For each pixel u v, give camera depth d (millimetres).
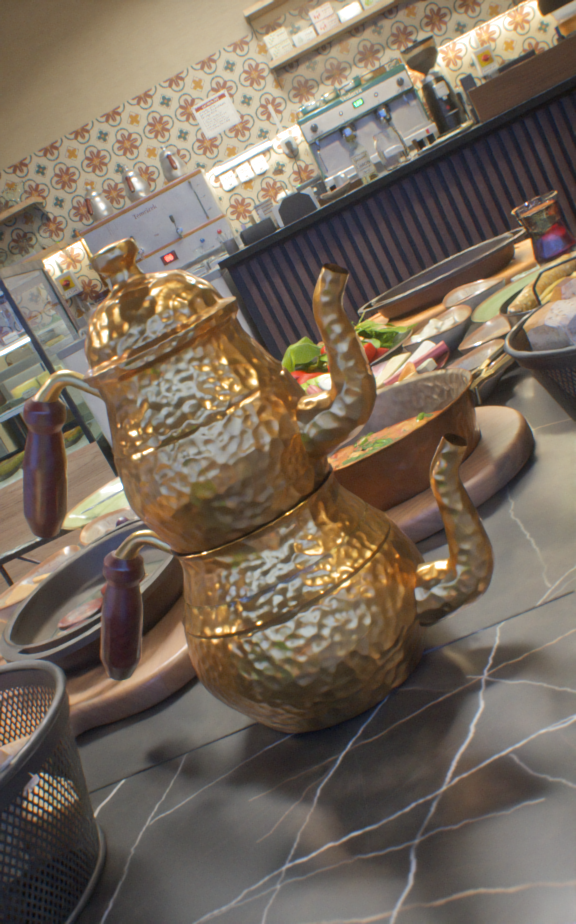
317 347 1382
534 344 642
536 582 551
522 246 1551
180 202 5374
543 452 733
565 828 364
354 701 502
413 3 5428
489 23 5449
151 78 5545
